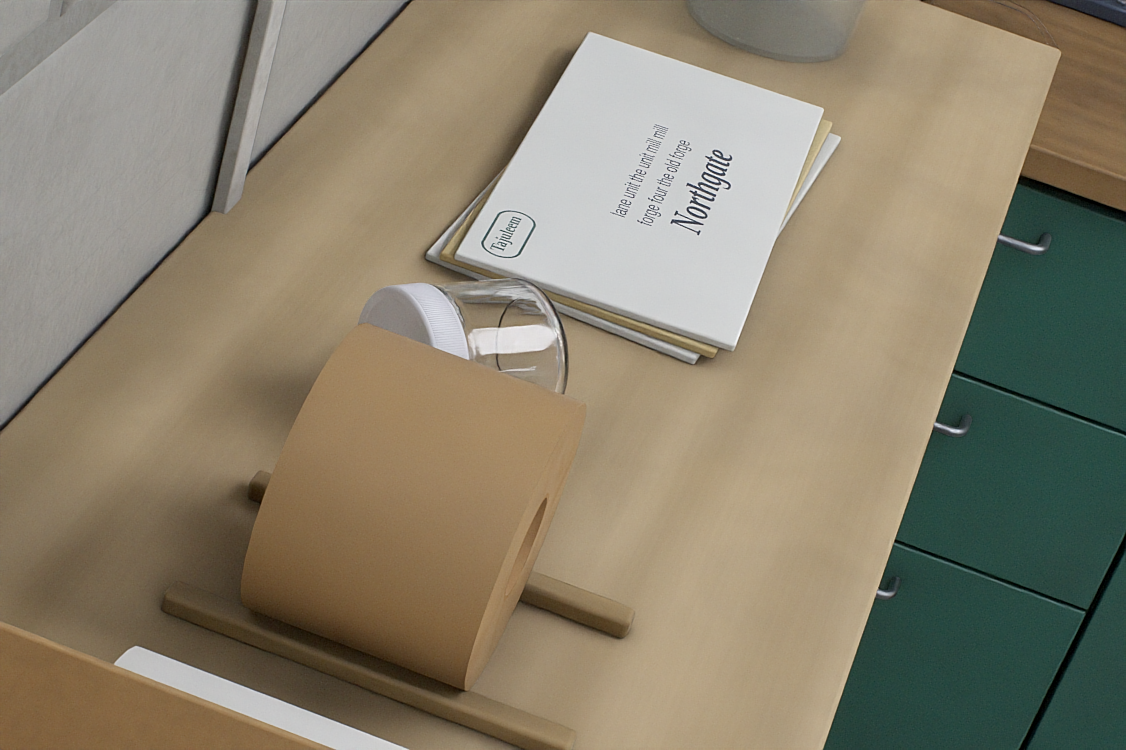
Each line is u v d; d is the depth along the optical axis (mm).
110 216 893
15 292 828
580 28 1213
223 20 932
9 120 763
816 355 1024
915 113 1228
